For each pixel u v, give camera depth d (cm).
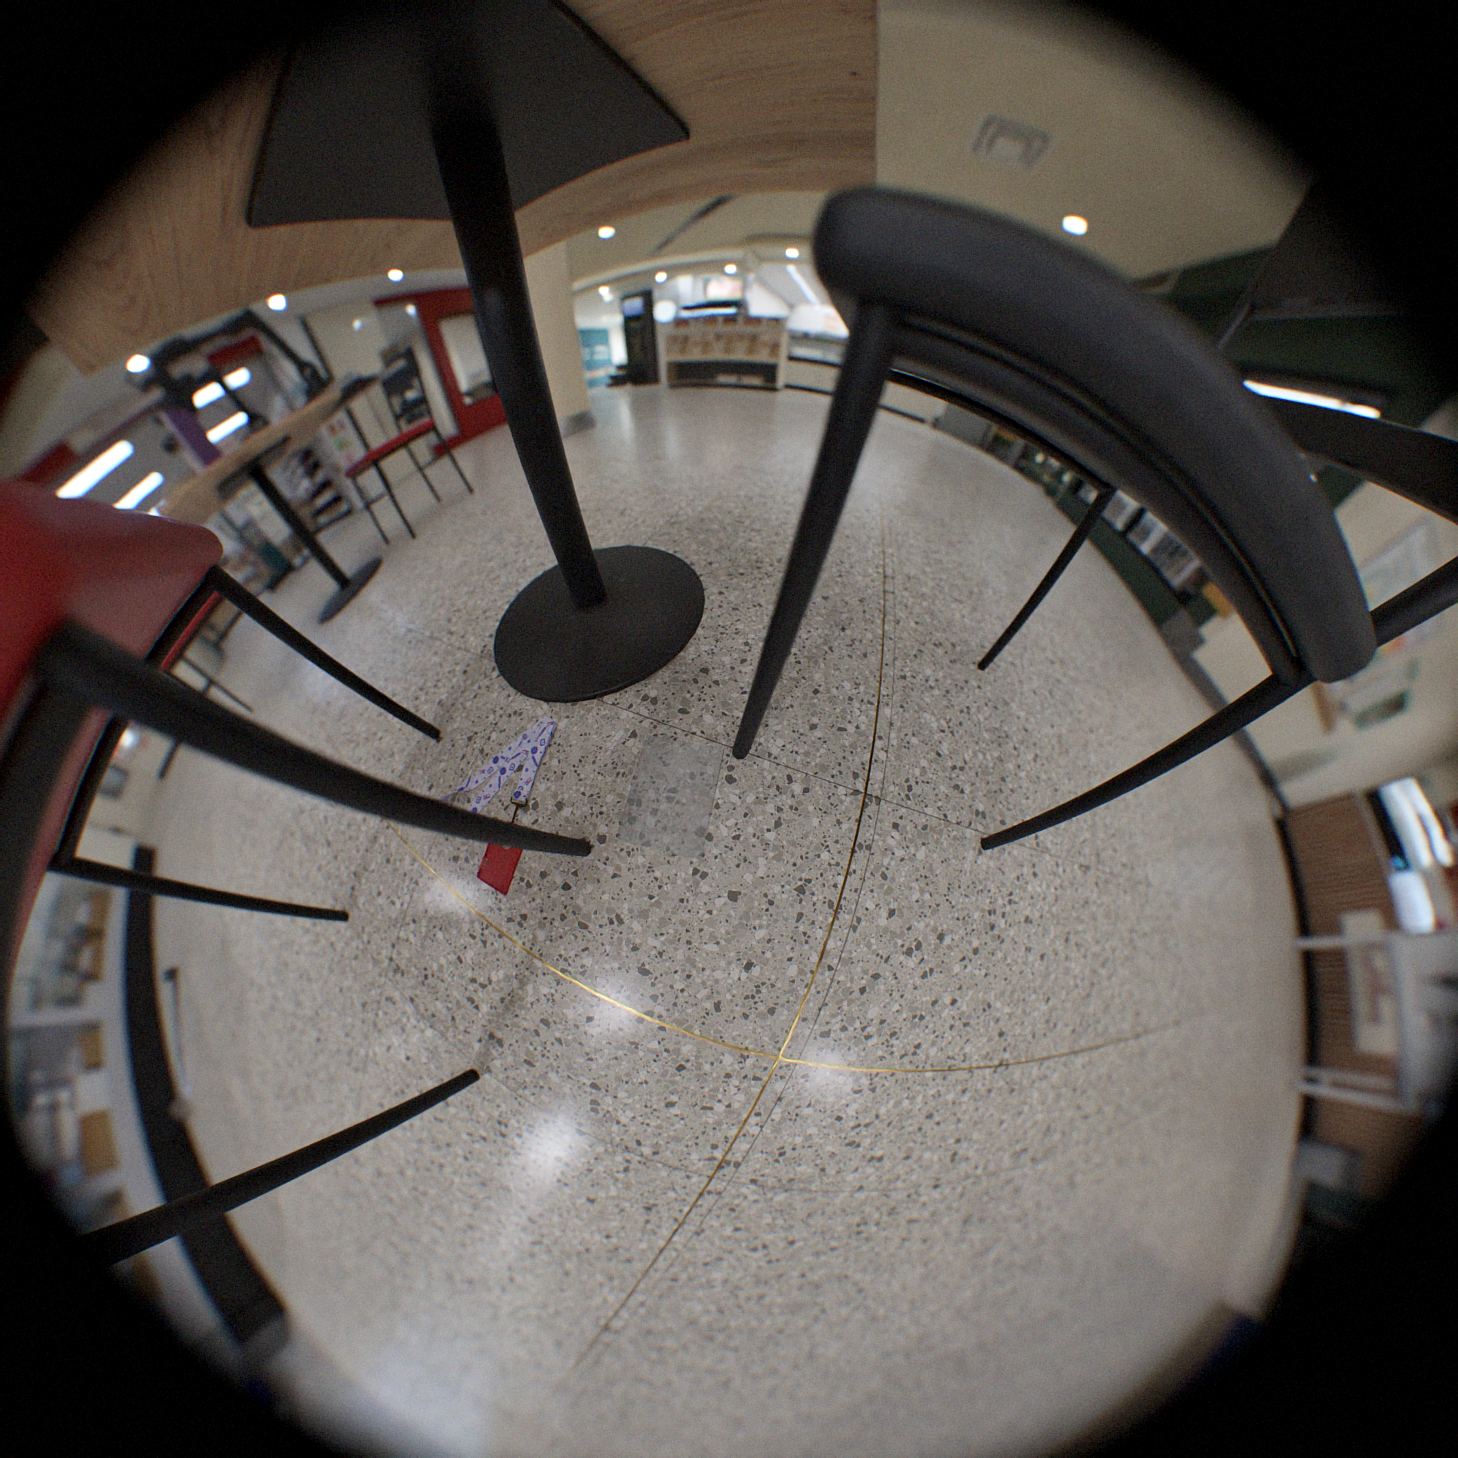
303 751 6.0
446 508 100.7
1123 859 30.3
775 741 43.3
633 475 92.0
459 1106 15.2
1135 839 31.7
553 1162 13.4
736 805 39.2
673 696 46.4
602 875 34.7
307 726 42.5
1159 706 52.4
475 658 50.5
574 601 50.8
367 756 40.0
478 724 43.8
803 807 39.1
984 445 339.0
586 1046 24.1
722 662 49.5
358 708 45.2
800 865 35.7
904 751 42.8
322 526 230.6
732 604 55.9
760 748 42.8
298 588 100.0
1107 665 58.3
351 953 22.7
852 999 27.5
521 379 17.1
